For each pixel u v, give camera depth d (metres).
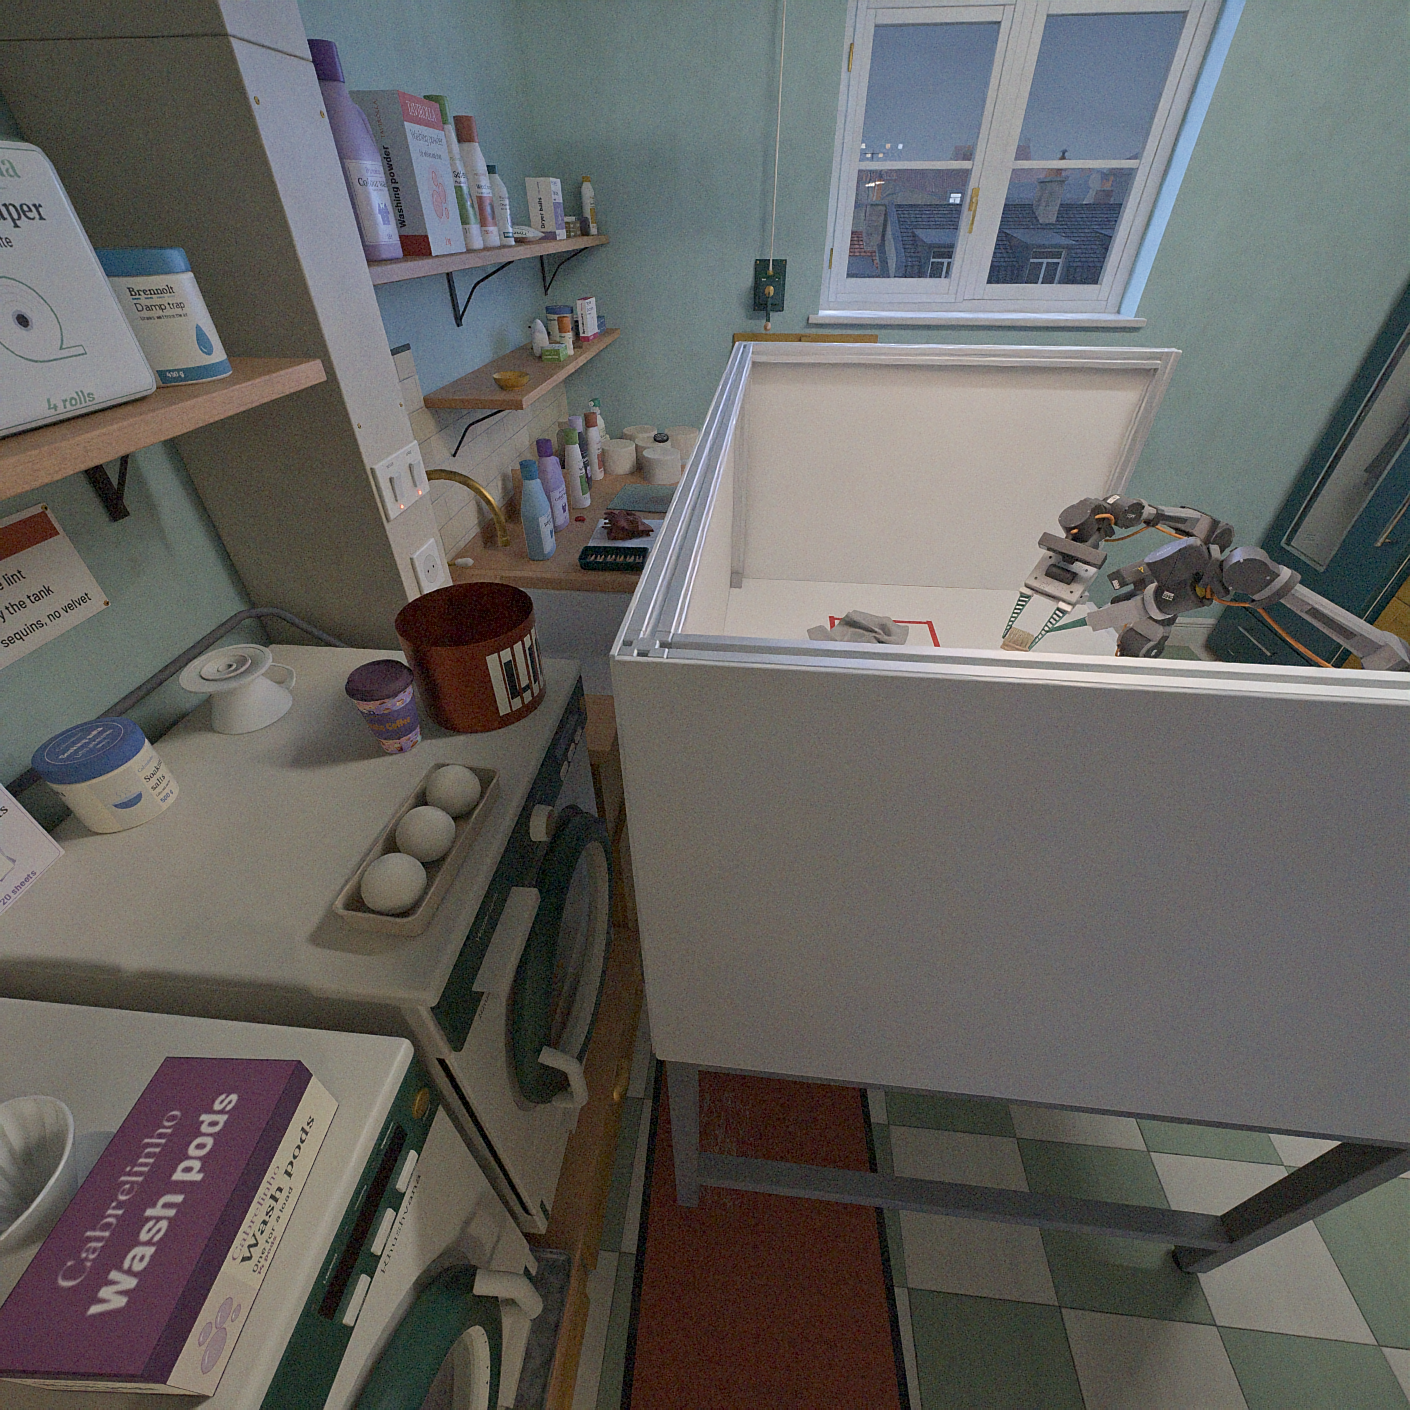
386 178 1.209
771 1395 1.196
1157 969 0.677
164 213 0.795
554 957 0.902
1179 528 1.390
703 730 0.540
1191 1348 1.248
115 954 0.656
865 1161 1.490
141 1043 0.582
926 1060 0.853
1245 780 0.512
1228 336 2.464
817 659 0.504
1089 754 0.513
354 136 1.054
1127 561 3.040
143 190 0.782
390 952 0.657
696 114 2.220
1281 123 2.098
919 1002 0.767
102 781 0.744
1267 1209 1.126
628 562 1.890
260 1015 0.682
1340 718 0.468
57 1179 0.432
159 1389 0.389
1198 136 2.136
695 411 2.813
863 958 0.722
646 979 0.813
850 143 2.335
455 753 0.899
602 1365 1.233
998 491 1.899
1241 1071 0.786
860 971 0.739
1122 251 2.465
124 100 0.731
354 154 1.054
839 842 0.608
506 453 2.213
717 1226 1.395
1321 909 0.594
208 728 0.943
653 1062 1.669
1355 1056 0.739
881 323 2.517
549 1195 1.135
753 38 2.094
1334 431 2.529
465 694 0.887
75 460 0.543
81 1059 0.571
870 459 1.882
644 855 0.651
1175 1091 0.833
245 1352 0.424
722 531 1.595
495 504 1.467
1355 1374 1.220
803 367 1.753
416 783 0.852
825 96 2.162
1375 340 2.428
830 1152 1.504
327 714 0.969
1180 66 2.152
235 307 0.852
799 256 2.438
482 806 0.768
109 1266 0.393
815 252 2.426
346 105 1.041
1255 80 2.045
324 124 0.840
